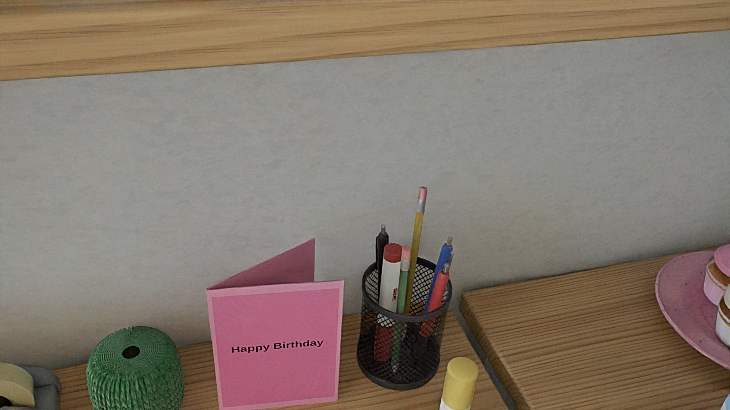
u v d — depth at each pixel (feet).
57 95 1.622
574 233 2.514
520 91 2.047
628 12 1.149
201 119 1.774
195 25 0.934
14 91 1.586
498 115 2.074
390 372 2.076
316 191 2.028
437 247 2.331
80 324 2.046
